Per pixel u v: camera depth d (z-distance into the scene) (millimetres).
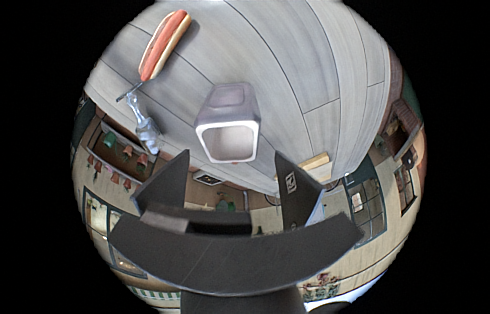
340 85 154
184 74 137
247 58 132
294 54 121
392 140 964
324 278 903
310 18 53
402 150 549
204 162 378
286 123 255
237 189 3129
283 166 95
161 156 1553
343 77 136
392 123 834
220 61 131
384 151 1126
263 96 195
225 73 151
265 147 331
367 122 232
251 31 91
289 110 223
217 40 99
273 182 601
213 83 163
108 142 611
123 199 758
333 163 480
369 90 134
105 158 609
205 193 2178
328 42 84
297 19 62
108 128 599
